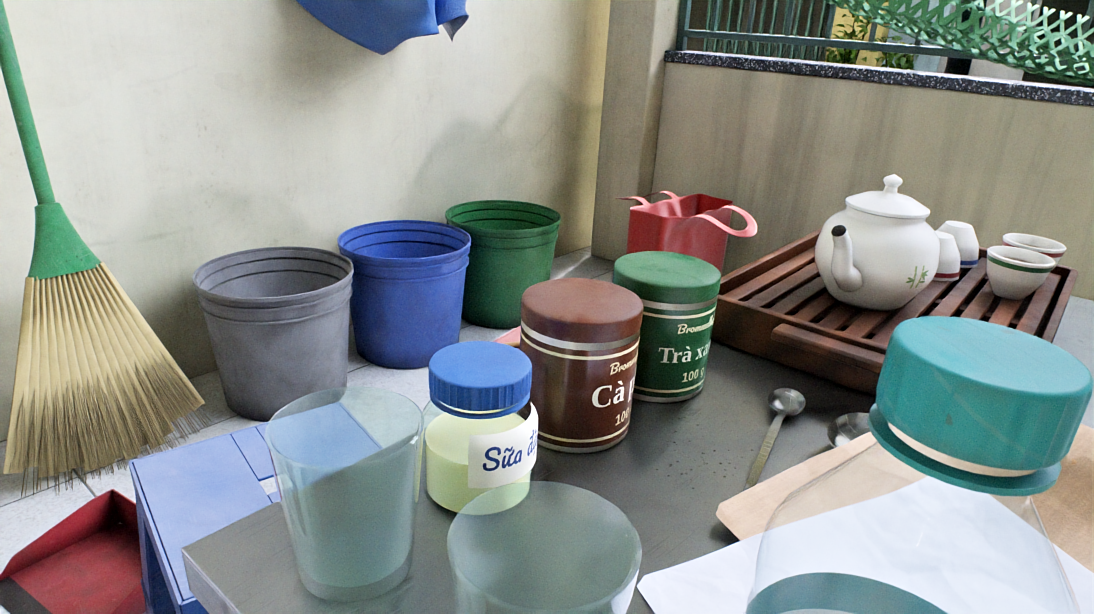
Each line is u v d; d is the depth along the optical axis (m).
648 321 0.512
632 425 0.505
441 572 0.363
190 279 1.376
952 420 0.119
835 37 5.208
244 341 1.216
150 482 0.697
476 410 0.376
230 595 0.340
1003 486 0.119
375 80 1.568
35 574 0.916
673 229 1.701
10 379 1.180
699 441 0.489
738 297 0.653
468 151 1.849
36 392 1.042
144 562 0.756
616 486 0.438
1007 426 0.114
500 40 1.819
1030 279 0.662
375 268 1.405
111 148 1.199
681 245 1.755
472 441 0.379
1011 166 1.545
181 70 1.249
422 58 1.648
